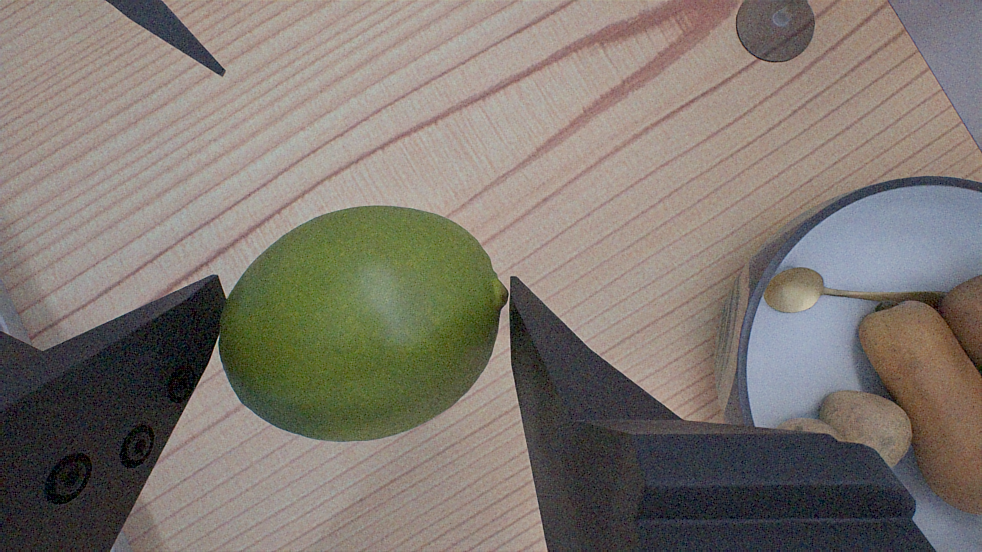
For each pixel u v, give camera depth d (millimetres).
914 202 322
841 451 51
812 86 373
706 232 369
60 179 379
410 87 378
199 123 380
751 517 51
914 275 354
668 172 372
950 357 305
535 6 380
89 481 90
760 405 351
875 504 50
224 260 374
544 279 369
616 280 368
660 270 368
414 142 376
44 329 373
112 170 379
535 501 360
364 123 378
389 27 381
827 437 53
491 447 363
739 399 287
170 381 107
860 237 350
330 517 362
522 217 372
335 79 380
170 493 365
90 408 89
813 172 370
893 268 356
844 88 373
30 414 78
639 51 377
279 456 365
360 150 376
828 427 309
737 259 367
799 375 355
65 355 88
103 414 92
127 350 96
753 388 352
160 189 377
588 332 366
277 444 366
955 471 295
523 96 377
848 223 343
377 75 379
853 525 51
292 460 365
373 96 379
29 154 381
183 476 366
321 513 363
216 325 123
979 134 363
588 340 366
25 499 79
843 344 355
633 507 52
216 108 380
